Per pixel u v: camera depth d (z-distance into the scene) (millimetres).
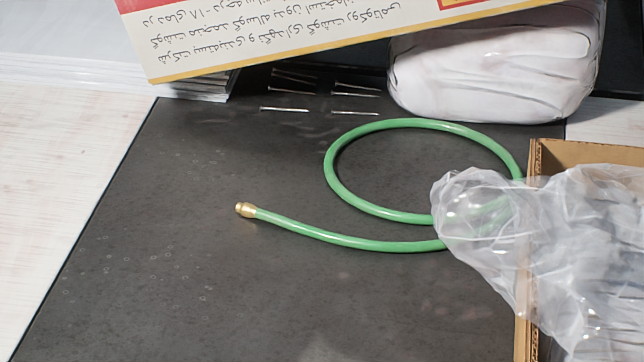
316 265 1384
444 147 1583
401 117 1641
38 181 1511
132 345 1274
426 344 1280
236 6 1532
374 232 1435
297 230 1425
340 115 1643
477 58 1573
